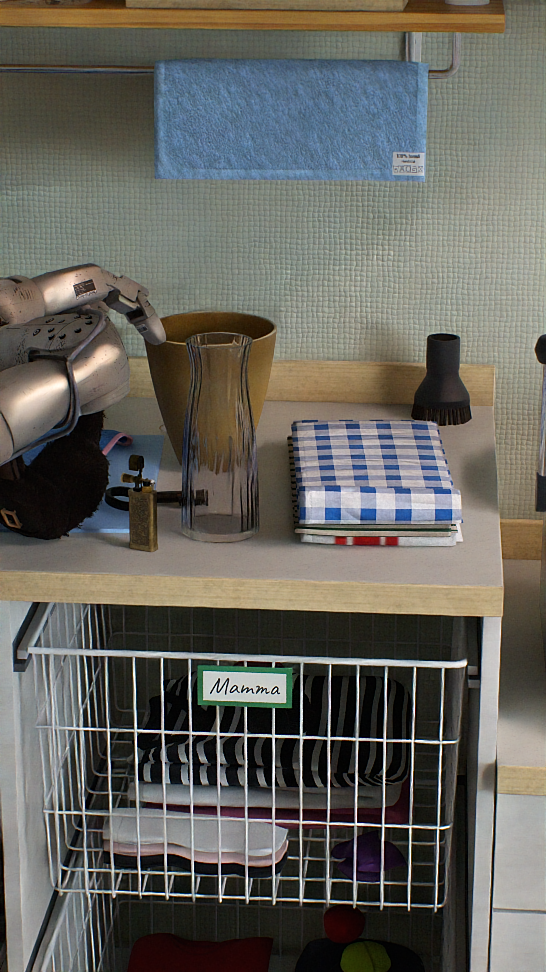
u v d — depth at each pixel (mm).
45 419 1833
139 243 2646
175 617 2802
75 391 1841
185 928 2949
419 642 2682
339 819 2428
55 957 2497
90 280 2062
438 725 2694
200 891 2928
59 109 2601
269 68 2350
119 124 2601
